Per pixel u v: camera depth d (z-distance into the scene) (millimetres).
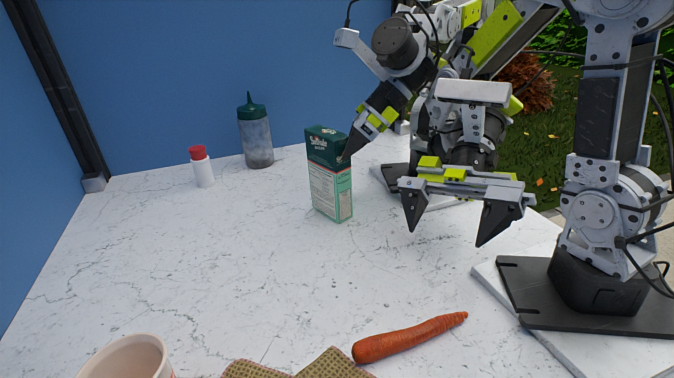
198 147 786
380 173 816
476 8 645
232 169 897
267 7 844
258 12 842
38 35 689
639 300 419
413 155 760
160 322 481
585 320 430
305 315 481
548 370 401
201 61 844
